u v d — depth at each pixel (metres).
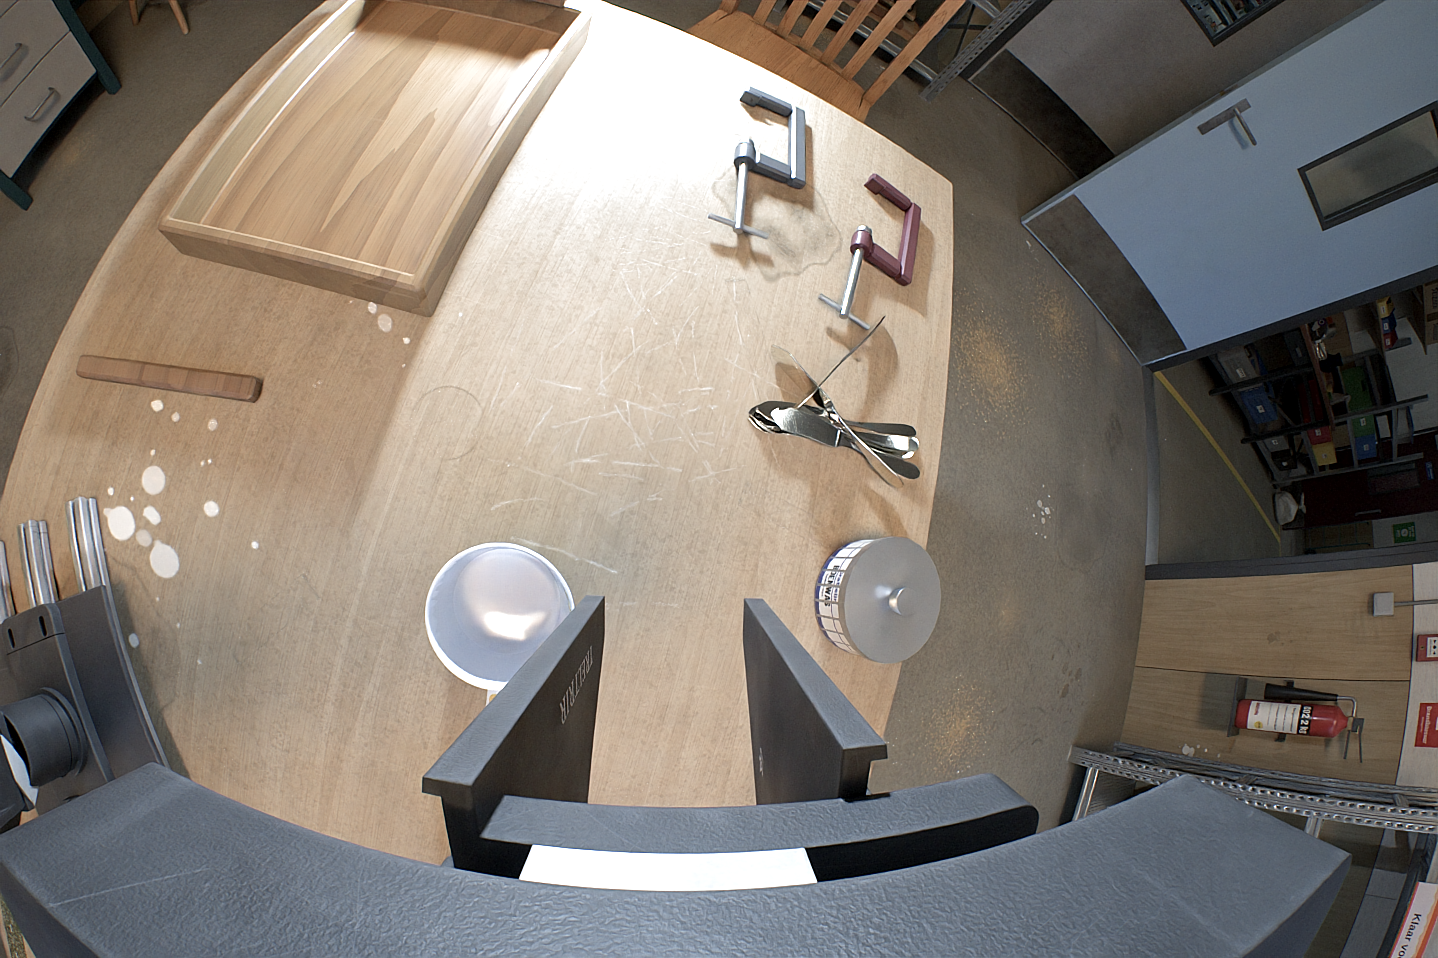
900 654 0.361
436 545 0.309
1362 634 0.724
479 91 0.364
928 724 1.186
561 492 0.345
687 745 0.341
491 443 0.333
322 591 0.275
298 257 0.262
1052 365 1.658
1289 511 3.054
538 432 0.346
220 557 0.250
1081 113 1.827
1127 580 1.665
